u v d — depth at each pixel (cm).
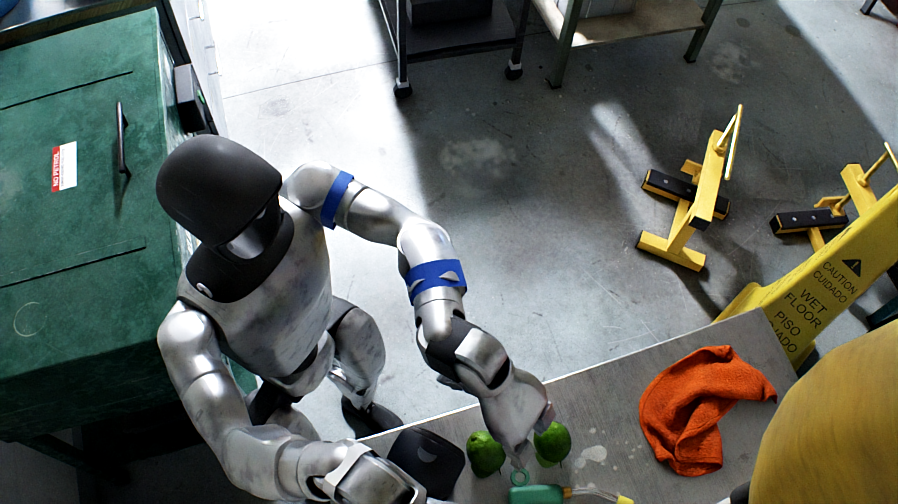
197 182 64.0
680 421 96.0
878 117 254.6
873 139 247.8
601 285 208.4
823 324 160.4
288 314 85.9
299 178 87.0
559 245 214.9
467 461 92.4
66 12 136.1
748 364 99.7
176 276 104.6
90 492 163.4
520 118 240.9
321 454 59.6
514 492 88.1
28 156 115.5
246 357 86.0
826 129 248.3
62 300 101.4
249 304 80.0
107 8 139.8
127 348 98.9
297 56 252.1
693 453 93.0
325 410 184.7
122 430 158.3
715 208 218.8
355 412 181.1
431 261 77.1
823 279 153.2
